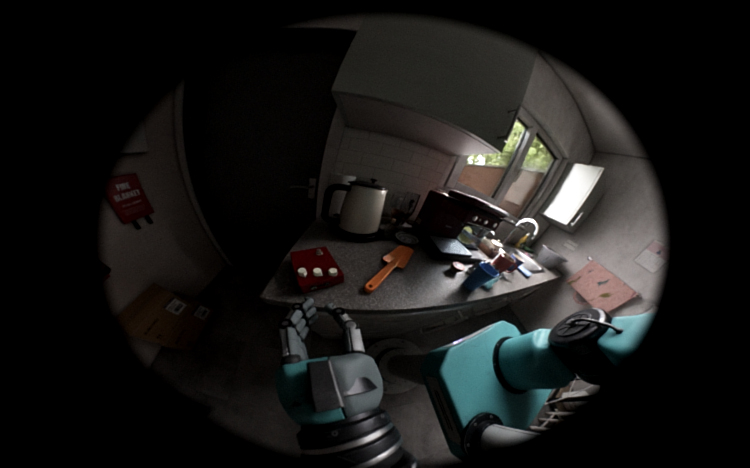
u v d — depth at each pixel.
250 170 0.507
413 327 0.477
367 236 0.448
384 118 0.283
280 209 0.726
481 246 0.647
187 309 0.294
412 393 0.399
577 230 0.651
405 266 0.378
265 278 0.966
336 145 0.450
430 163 0.551
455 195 0.372
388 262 0.351
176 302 0.240
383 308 0.237
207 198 0.507
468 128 0.224
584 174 0.349
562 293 0.690
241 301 0.680
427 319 0.374
